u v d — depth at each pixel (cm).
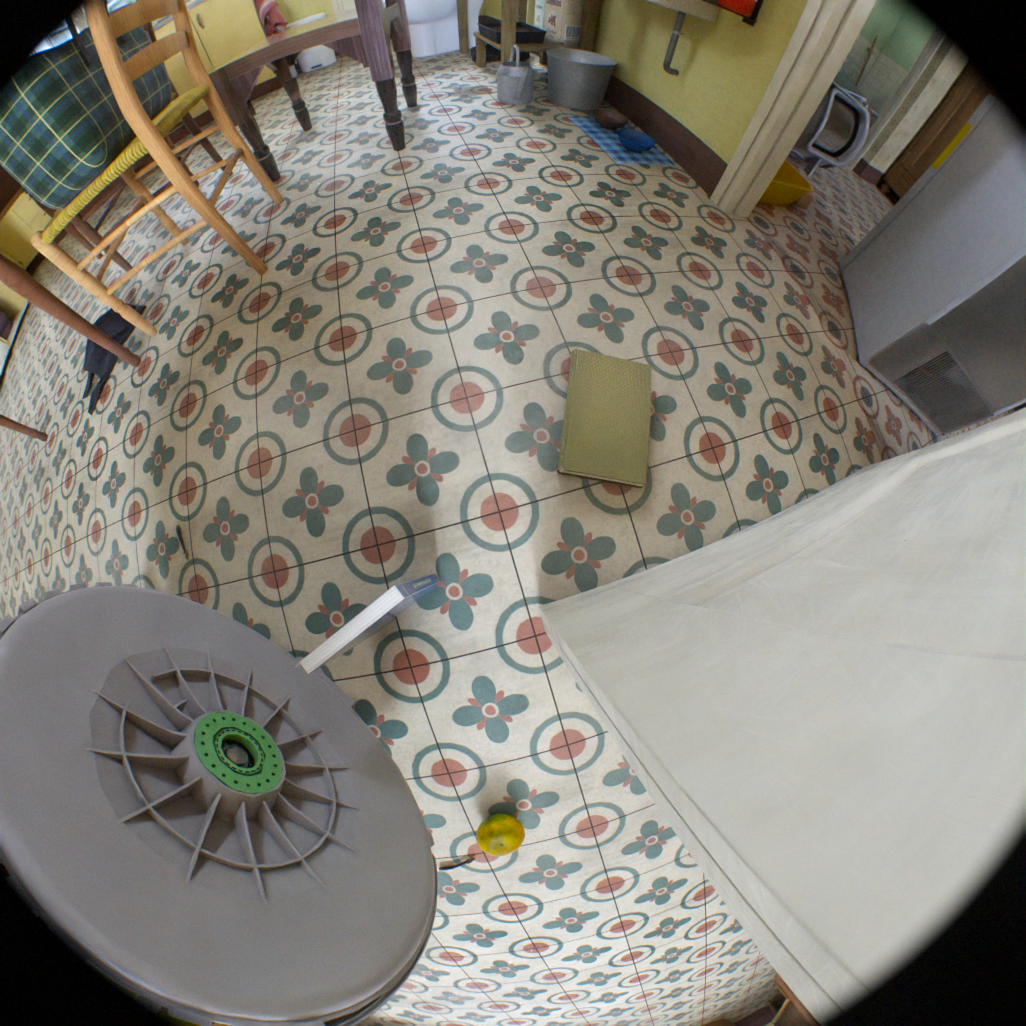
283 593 51.7
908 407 60.4
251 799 18.9
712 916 33.8
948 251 25.6
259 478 55.7
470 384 59.0
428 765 46.2
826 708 7.7
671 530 54.1
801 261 69.2
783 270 67.6
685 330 62.0
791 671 11.1
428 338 61.0
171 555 52.5
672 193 72.3
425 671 49.6
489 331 61.3
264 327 62.4
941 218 24.4
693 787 7.7
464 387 58.9
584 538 53.9
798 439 57.5
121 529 53.3
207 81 28.4
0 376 63.8
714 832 5.6
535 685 49.2
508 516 54.6
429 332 61.3
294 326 62.2
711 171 66.8
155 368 61.4
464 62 98.6
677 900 36.7
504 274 64.2
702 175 70.7
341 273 64.9
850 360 62.4
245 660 36.5
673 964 28.7
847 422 58.6
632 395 55.5
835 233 75.0
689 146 68.1
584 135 78.4
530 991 28.3
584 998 26.0
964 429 60.1
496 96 85.7
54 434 58.7
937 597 8.7
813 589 19.2
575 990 27.8
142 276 69.8
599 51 69.6
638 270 65.0
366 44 39.9
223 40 53.2
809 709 8.2
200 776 17.2
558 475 55.9
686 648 18.9
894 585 12.6
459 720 48.0
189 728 20.8
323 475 55.8
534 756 46.6
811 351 62.2
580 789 45.1
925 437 58.6
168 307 65.5
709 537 53.8
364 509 54.7
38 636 12.0
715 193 69.6
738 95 42.1
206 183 79.9
